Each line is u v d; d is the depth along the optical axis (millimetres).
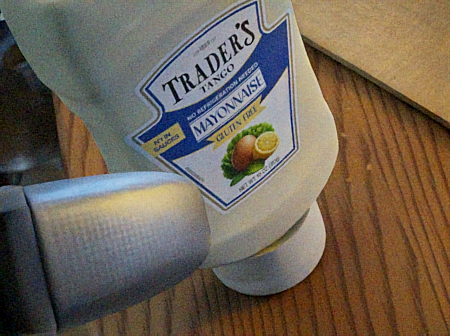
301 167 317
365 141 379
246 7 270
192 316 354
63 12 240
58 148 1093
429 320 328
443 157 365
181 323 354
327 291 345
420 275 339
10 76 1155
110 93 260
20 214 164
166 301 361
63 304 165
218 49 271
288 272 342
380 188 364
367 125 383
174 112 274
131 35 248
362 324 334
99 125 271
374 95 391
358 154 376
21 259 164
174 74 266
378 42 400
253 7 272
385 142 376
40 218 164
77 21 241
